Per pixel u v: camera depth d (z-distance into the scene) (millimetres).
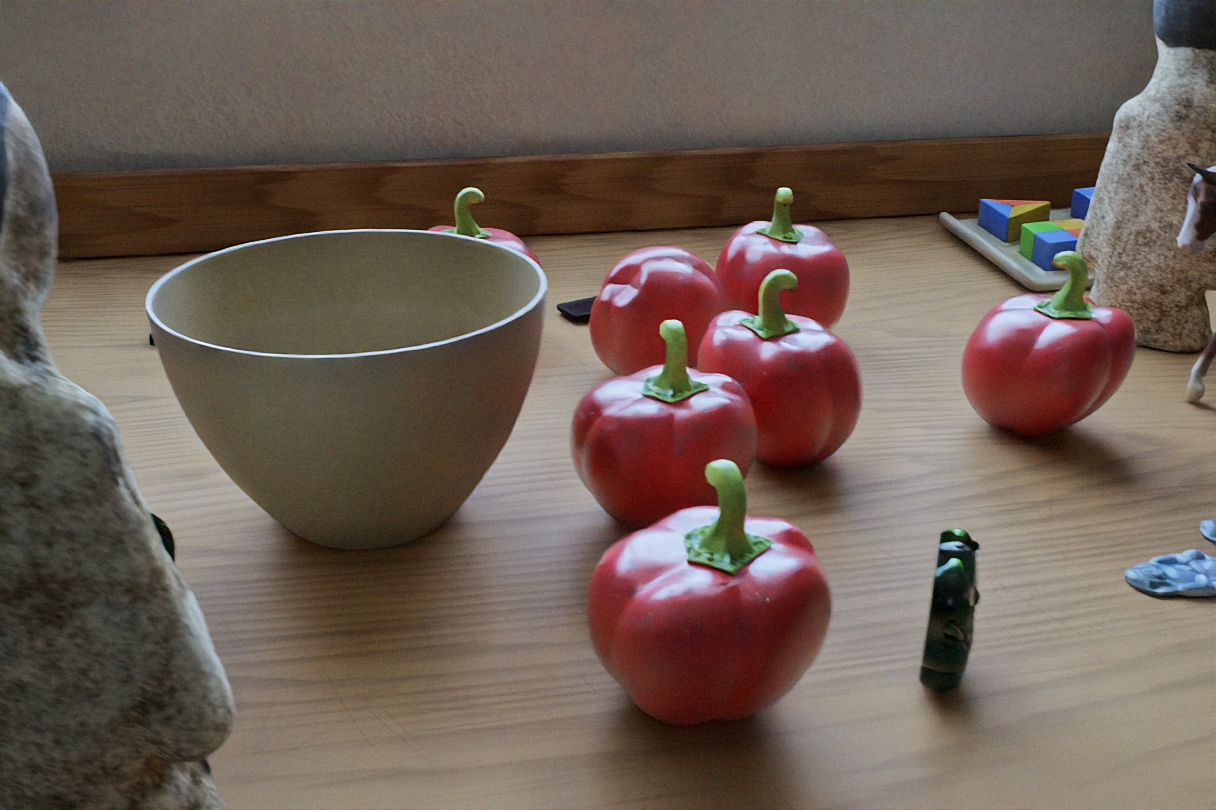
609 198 1031
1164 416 701
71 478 306
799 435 598
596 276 933
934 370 762
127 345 789
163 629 333
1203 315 787
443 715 448
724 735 439
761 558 409
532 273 570
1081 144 1107
